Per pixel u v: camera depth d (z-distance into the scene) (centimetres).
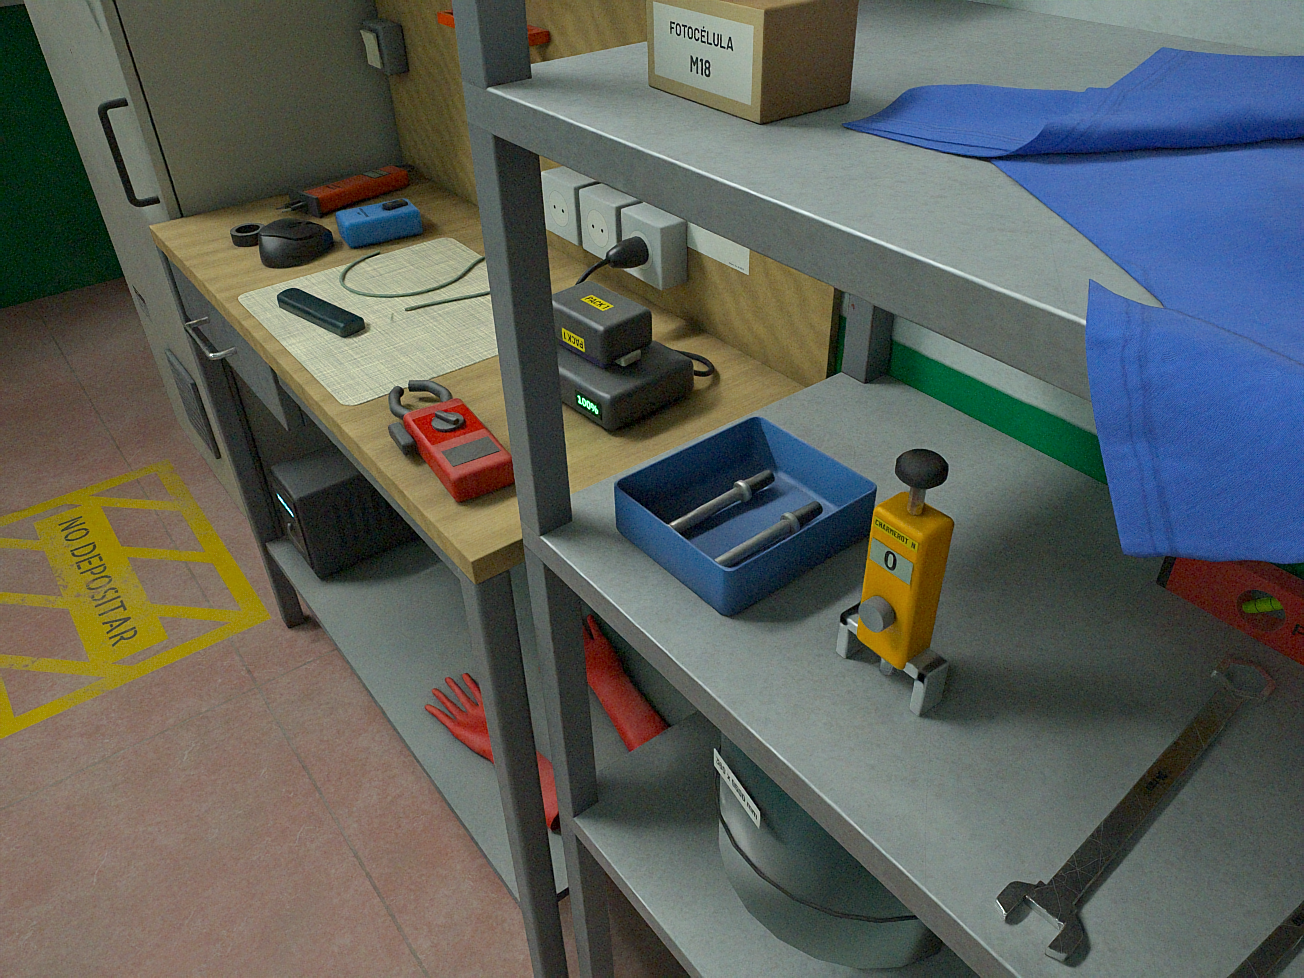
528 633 177.3
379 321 132.2
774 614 76.5
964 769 64.4
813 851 86.1
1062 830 60.5
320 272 145.7
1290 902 56.4
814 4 53.2
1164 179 45.7
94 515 248.9
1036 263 39.3
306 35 165.6
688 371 111.6
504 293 72.4
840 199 45.5
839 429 97.4
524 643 175.3
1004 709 68.3
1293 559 30.7
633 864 103.9
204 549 236.8
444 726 160.5
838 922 90.7
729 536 83.9
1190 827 60.5
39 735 191.9
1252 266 37.4
